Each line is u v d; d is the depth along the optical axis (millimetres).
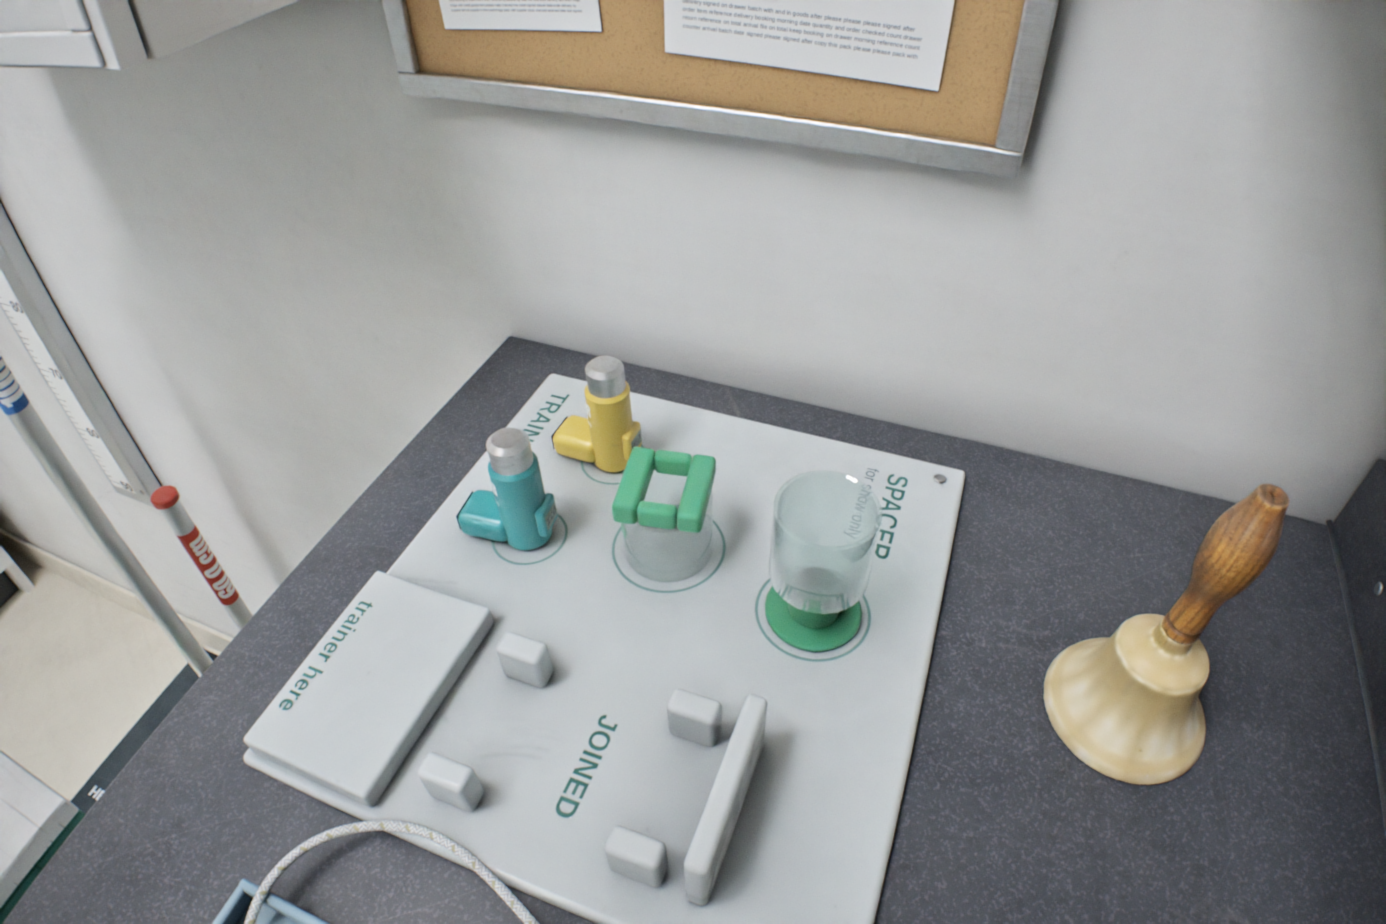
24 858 385
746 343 563
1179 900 328
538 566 456
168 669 1415
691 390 585
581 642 420
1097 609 444
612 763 372
